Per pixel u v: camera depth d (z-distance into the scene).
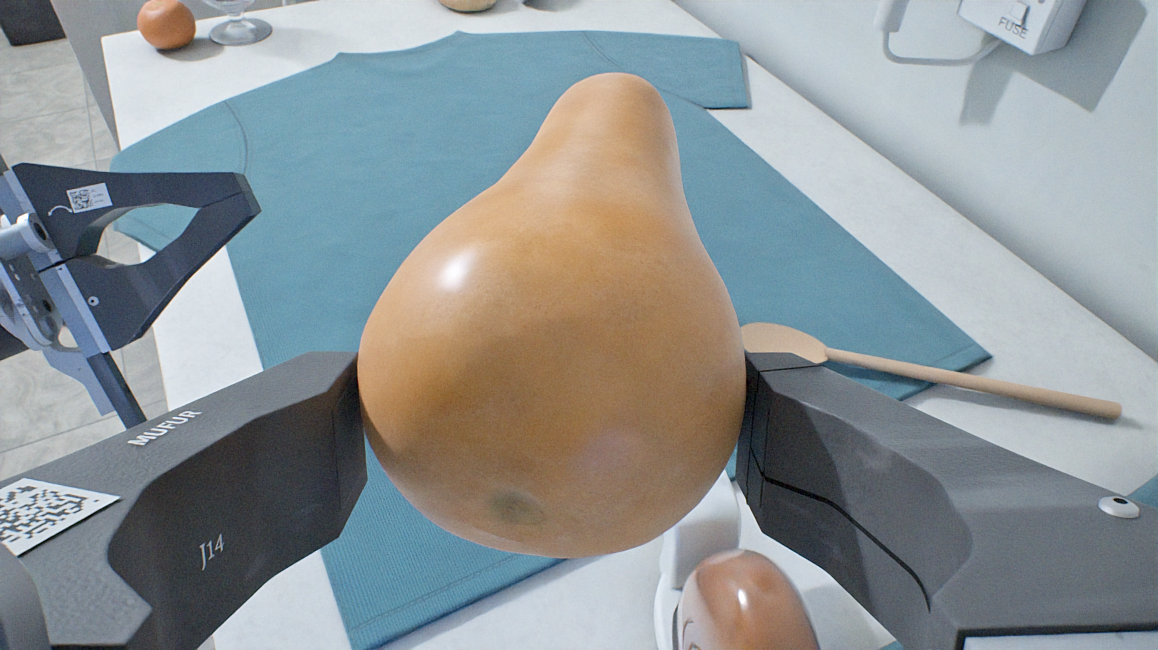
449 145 0.799
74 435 1.496
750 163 0.803
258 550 0.109
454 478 0.116
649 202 0.131
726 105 0.886
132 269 0.322
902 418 0.110
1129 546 0.078
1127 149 0.623
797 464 0.118
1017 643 0.064
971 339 0.637
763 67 0.996
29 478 0.087
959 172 0.778
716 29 1.059
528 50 0.957
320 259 0.666
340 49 0.946
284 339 0.598
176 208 0.705
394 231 0.697
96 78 1.811
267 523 0.110
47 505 0.081
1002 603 0.068
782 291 0.666
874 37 0.820
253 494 0.107
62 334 1.679
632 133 0.155
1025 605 0.068
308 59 0.924
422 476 0.118
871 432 0.105
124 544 0.079
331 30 0.981
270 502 0.110
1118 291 0.668
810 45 0.908
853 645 0.456
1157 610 0.067
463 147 0.798
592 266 0.111
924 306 0.661
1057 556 0.076
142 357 1.644
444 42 0.962
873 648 0.455
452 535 0.489
